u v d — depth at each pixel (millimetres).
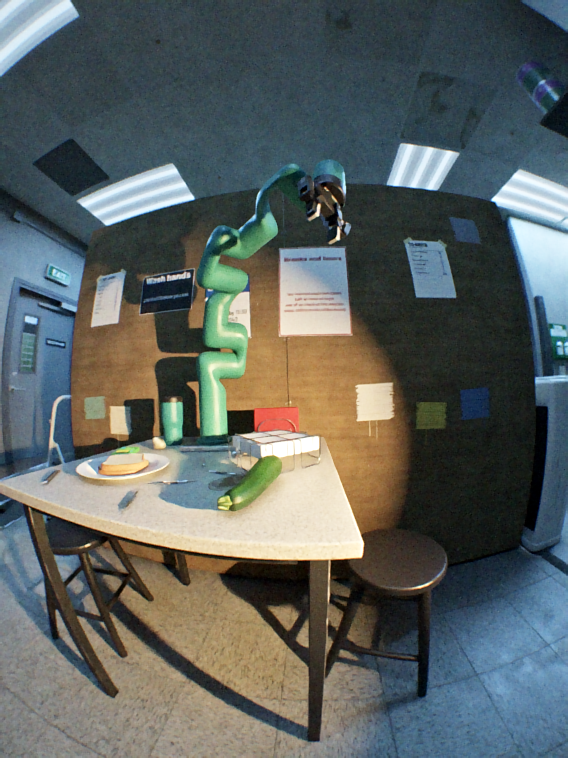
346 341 972
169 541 257
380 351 960
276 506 350
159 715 280
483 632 487
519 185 1421
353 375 965
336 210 379
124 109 890
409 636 570
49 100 588
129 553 1015
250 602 816
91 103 752
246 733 272
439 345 940
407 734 231
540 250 1816
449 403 928
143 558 1034
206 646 567
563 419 808
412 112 1045
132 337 1050
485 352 921
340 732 272
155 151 1324
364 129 1261
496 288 924
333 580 950
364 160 1573
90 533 591
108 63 541
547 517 791
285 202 1018
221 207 1044
